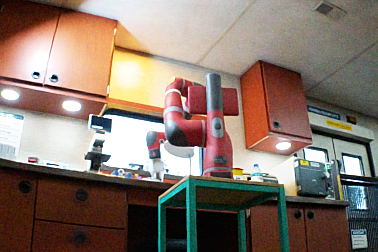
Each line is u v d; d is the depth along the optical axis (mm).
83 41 2401
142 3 2474
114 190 1841
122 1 2447
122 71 2845
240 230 1790
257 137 2943
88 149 2480
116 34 2779
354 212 3179
